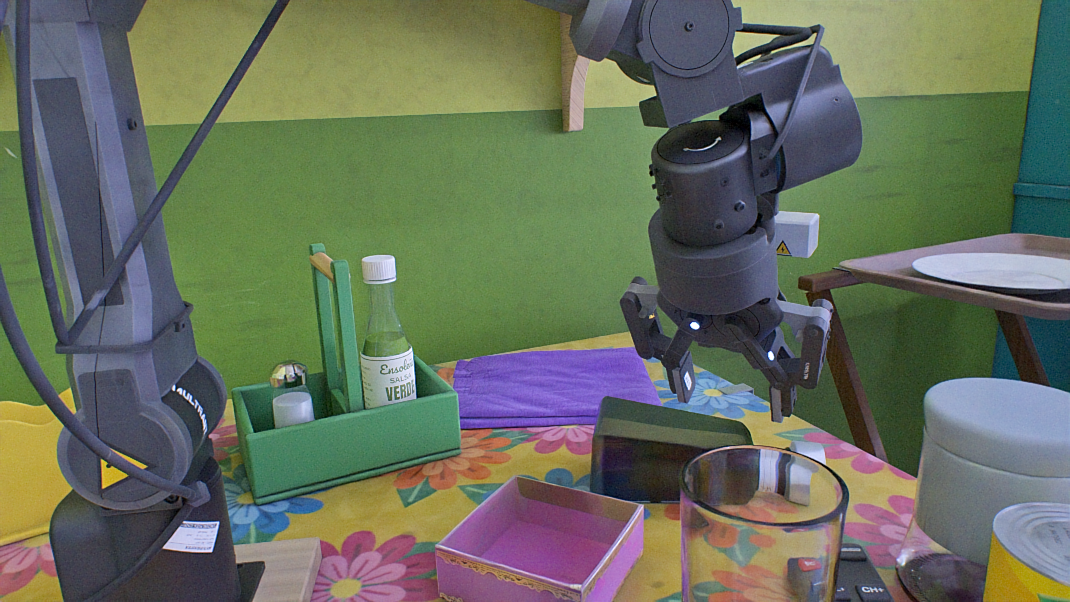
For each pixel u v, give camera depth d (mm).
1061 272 998
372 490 610
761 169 409
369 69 900
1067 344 1358
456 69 941
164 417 371
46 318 823
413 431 639
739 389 790
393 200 946
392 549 527
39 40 334
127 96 369
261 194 882
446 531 547
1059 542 340
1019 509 368
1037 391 440
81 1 330
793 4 1120
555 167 1025
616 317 1119
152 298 377
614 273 1101
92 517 399
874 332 1346
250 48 375
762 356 474
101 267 363
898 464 1456
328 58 879
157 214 365
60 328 345
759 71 393
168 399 387
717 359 1215
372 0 884
